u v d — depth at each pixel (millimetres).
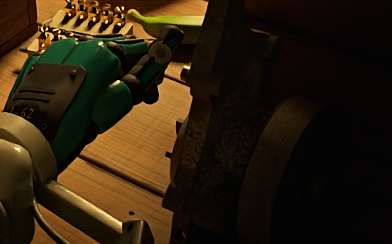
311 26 796
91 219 388
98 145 701
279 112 565
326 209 605
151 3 862
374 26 755
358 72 760
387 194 639
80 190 661
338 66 768
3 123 411
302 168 540
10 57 801
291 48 793
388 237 604
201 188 578
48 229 383
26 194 389
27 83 445
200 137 576
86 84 437
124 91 444
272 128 556
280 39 618
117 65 450
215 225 553
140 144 700
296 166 537
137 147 697
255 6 825
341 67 767
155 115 727
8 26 797
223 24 559
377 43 760
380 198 636
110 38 479
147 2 864
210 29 562
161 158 685
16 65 791
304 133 546
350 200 636
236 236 569
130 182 670
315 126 549
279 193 537
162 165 679
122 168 678
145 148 695
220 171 583
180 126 607
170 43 466
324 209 572
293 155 539
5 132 408
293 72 764
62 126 423
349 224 617
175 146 595
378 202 633
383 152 676
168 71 774
